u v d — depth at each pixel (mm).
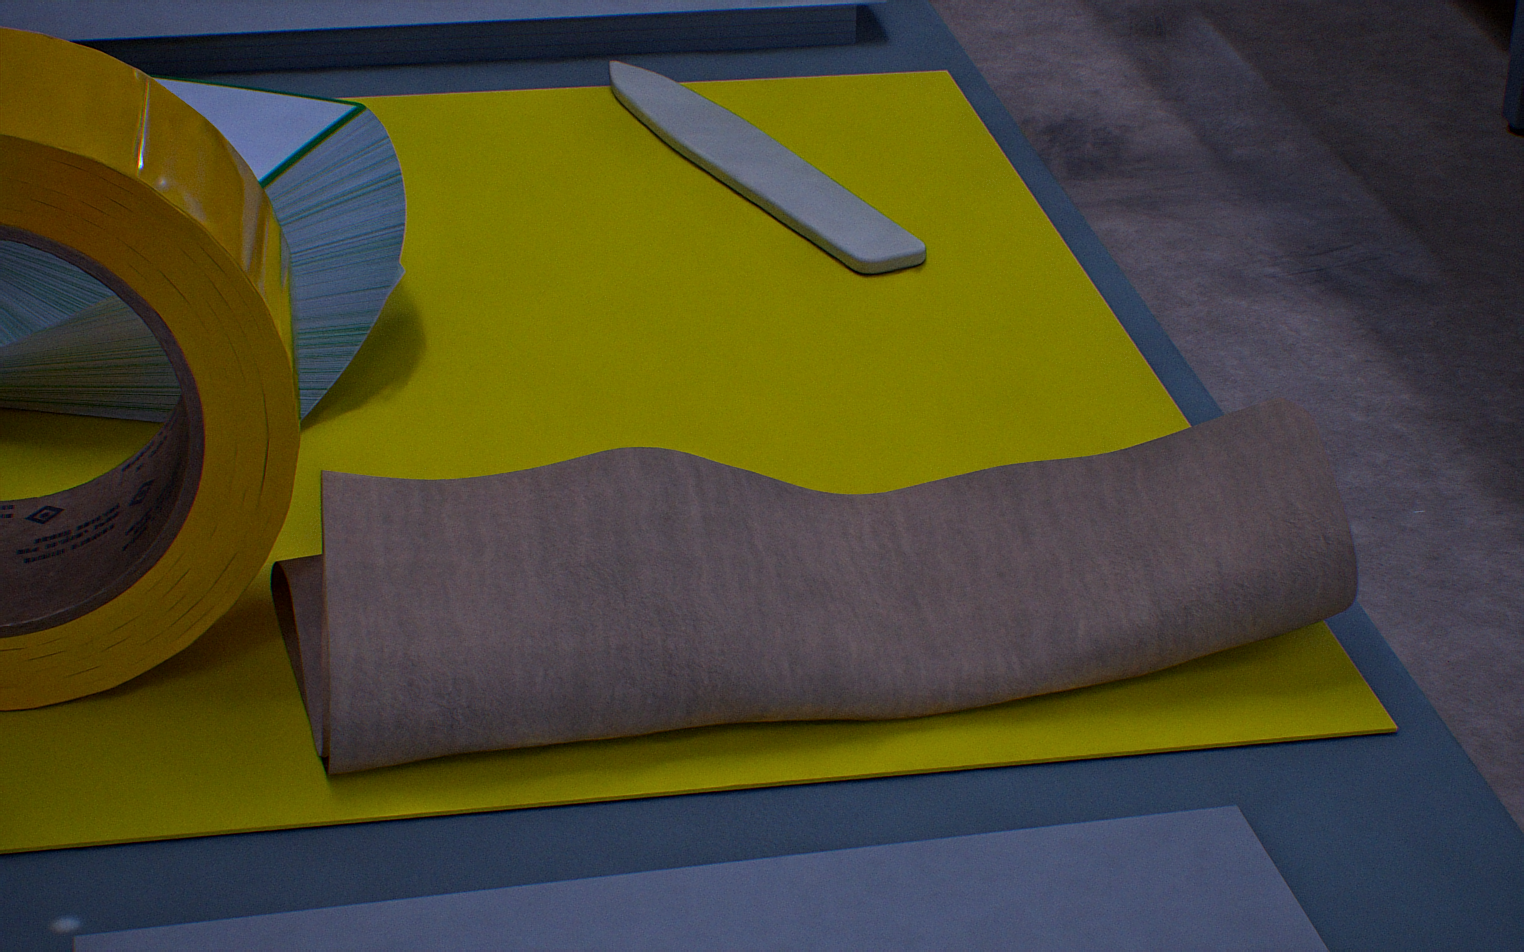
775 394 632
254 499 498
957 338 660
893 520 539
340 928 456
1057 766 504
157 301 478
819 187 727
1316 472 522
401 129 773
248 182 515
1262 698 523
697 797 494
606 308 671
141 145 481
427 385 633
